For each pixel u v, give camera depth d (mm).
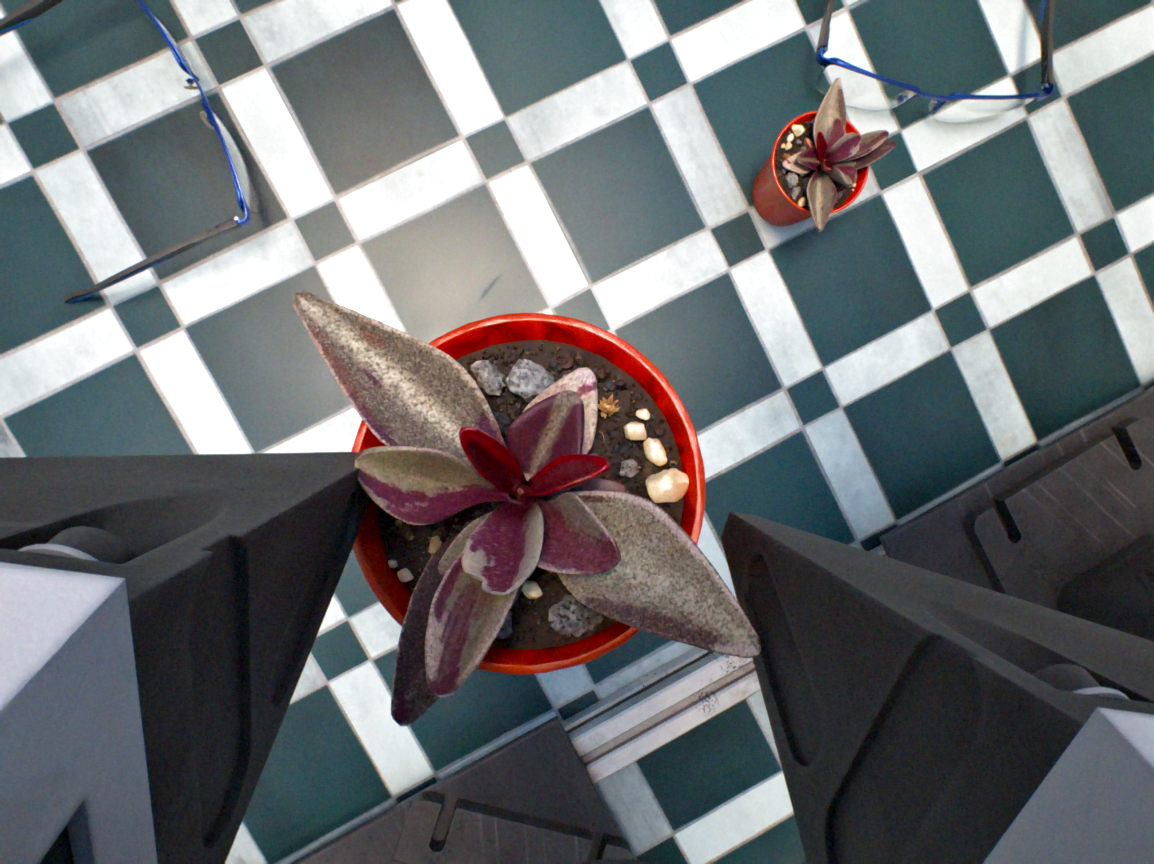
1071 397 438
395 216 388
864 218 418
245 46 375
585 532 90
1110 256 437
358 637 397
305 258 384
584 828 379
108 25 367
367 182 385
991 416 433
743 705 424
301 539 64
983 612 65
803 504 422
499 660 99
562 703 412
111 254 373
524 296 398
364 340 98
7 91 364
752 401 416
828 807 65
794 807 71
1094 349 439
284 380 386
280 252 382
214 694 50
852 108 414
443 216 391
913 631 57
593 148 398
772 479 419
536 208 396
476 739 407
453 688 76
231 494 60
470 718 406
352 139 384
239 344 382
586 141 398
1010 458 436
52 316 371
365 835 366
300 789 397
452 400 101
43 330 371
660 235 405
